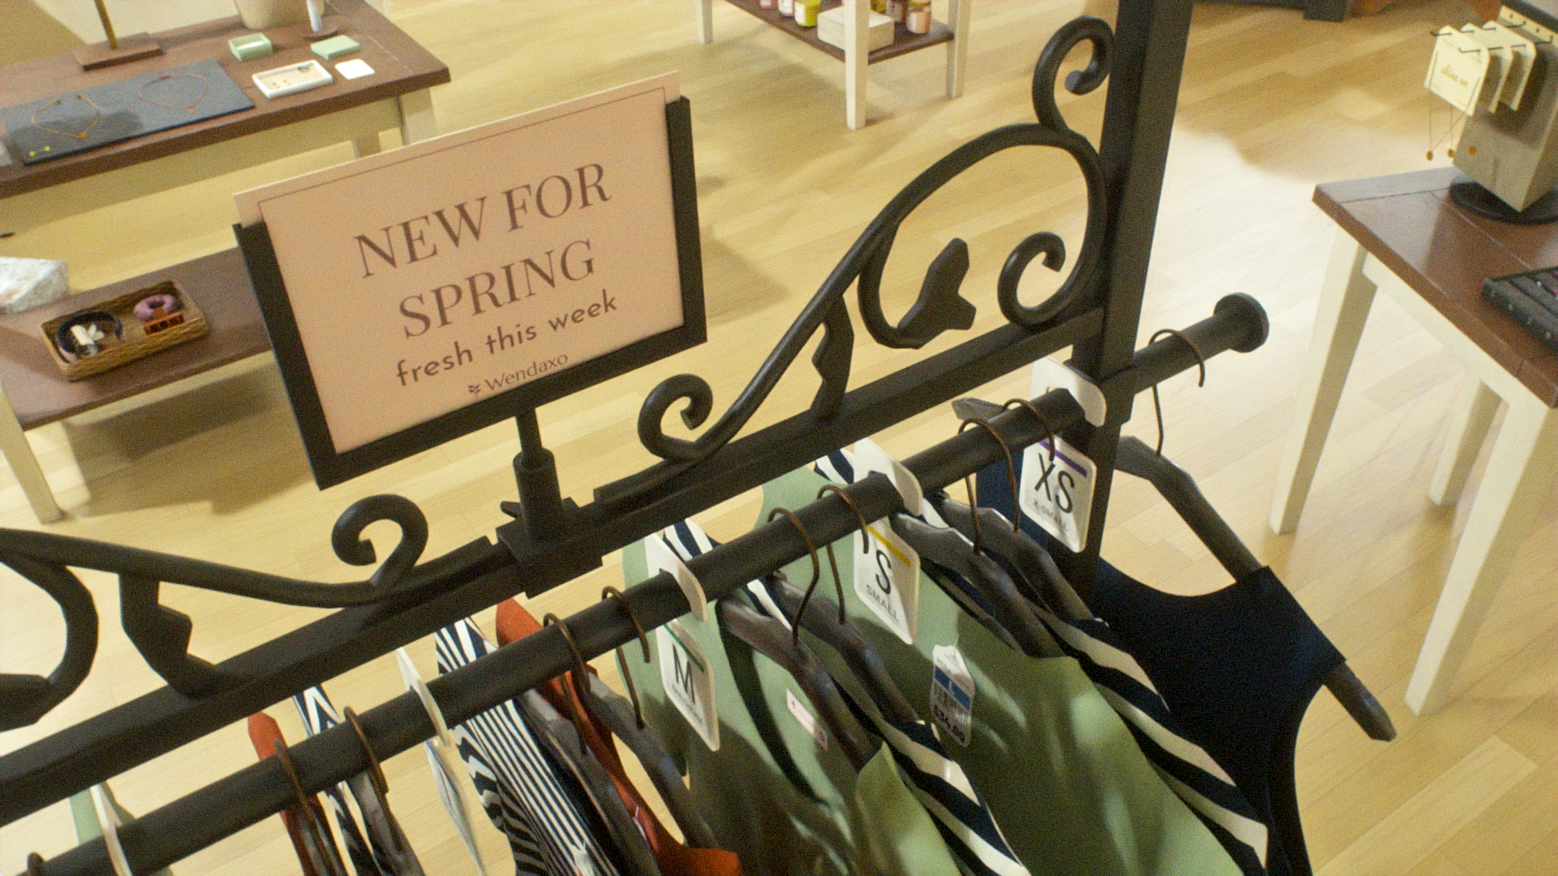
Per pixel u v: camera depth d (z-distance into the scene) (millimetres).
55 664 2421
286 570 2605
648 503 626
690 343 596
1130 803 769
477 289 520
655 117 527
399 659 630
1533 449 1850
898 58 4606
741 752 904
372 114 2700
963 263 674
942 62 4565
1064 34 633
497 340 538
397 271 496
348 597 557
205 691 540
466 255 510
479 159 492
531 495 584
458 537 2668
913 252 3528
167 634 516
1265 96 4262
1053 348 747
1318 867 2008
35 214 2432
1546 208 2090
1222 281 3365
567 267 540
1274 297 3298
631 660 1048
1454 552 2548
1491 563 1999
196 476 2851
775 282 3426
